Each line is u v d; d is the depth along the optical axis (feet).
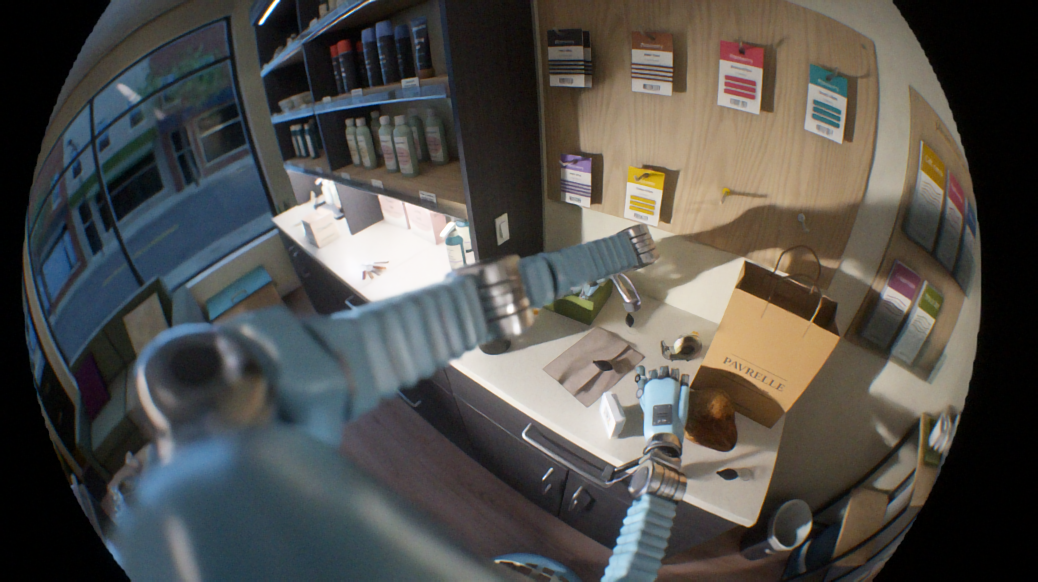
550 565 2.635
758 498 1.316
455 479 4.272
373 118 3.801
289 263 8.243
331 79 3.358
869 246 1.307
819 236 1.579
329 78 3.332
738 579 2.268
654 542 1.007
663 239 2.558
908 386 1.116
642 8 1.619
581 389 2.216
